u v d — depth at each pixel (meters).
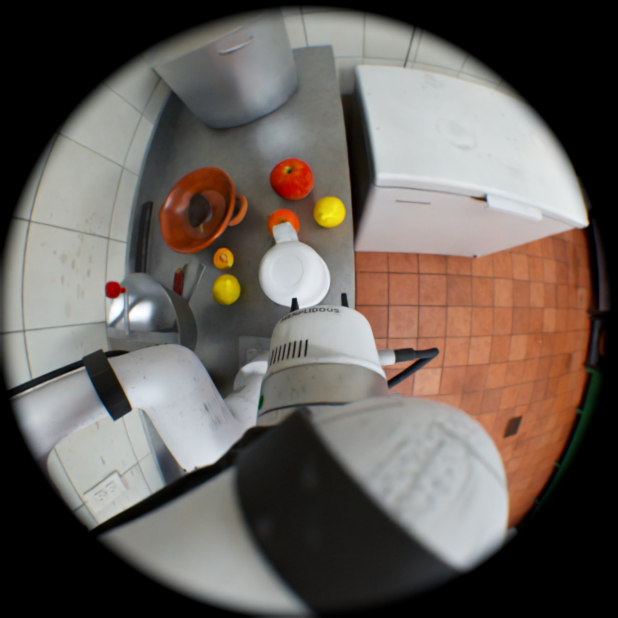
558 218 0.343
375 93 0.390
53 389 0.080
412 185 0.431
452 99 0.348
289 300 0.273
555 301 0.984
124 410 0.128
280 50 0.248
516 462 1.077
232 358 0.461
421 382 1.225
